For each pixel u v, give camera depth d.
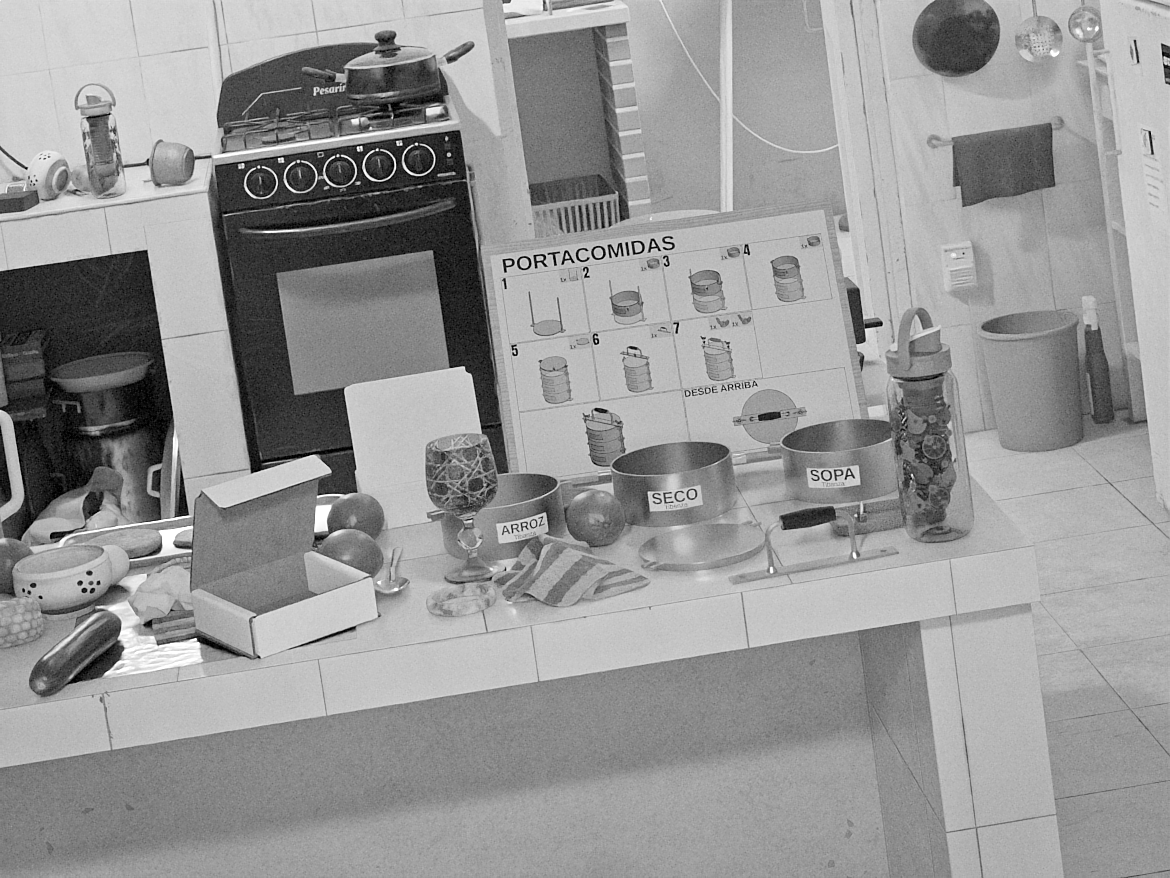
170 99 6.643
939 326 3.032
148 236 6.139
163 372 6.710
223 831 3.447
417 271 6.385
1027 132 6.771
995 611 3.046
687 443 3.356
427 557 3.245
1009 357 6.635
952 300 6.868
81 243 6.128
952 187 6.837
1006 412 6.679
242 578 3.095
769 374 3.453
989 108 6.825
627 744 3.482
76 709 2.925
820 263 3.500
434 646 2.953
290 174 6.188
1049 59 6.746
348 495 3.315
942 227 6.846
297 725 3.441
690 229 3.519
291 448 6.260
